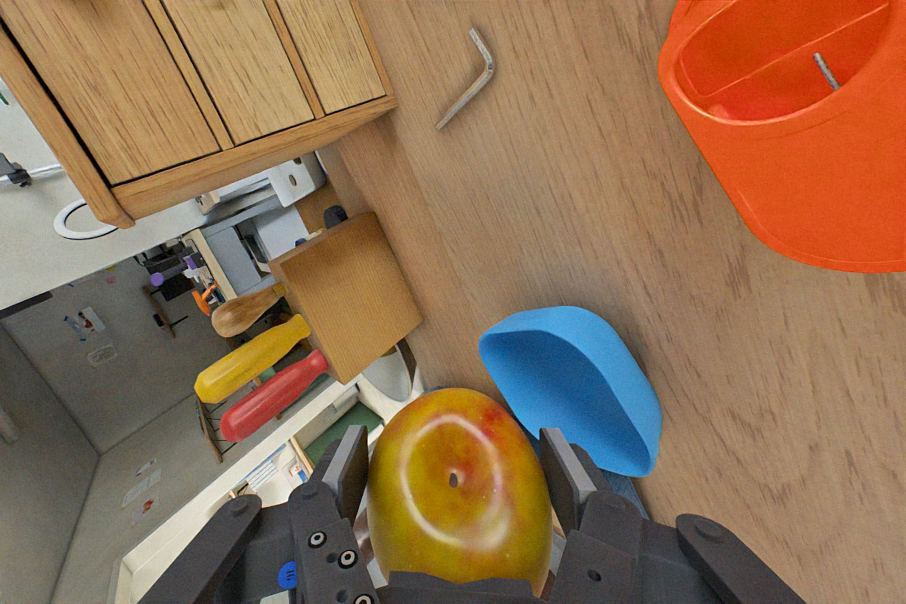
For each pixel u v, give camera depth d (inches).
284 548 3.88
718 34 5.24
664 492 10.04
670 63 5.34
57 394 153.61
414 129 11.02
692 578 3.38
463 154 9.98
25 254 65.91
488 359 10.61
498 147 9.00
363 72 10.36
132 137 7.23
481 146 9.39
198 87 7.93
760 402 7.13
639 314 8.15
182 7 7.83
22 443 118.07
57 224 57.95
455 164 10.39
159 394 172.18
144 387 169.24
